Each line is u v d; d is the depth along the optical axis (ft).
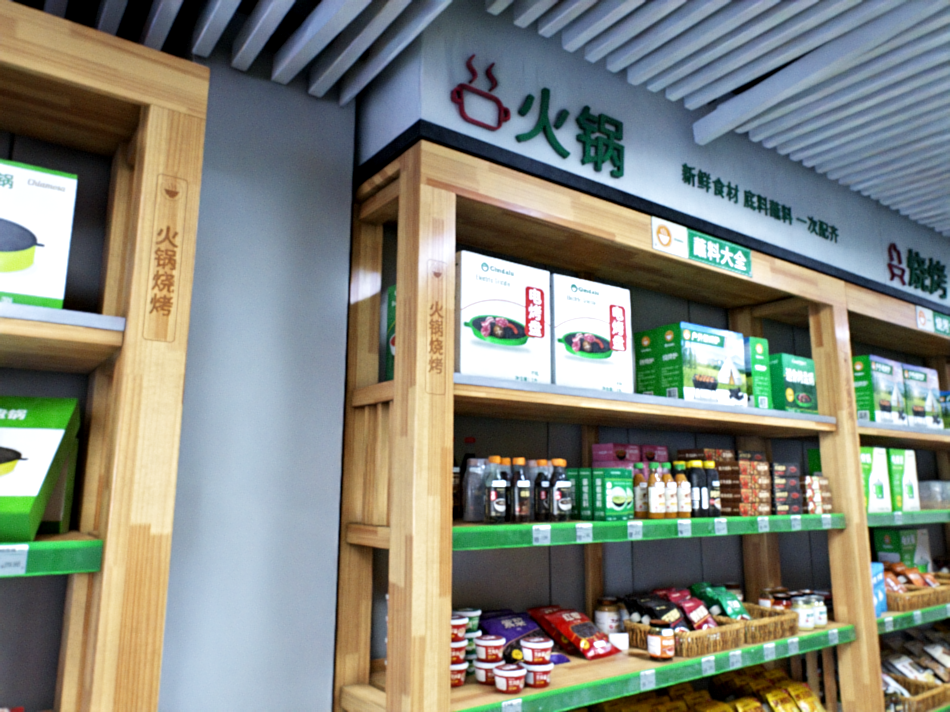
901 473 9.900
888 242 10.577
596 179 6.887
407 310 5.482
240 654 5.208
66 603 5.010
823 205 9.545
